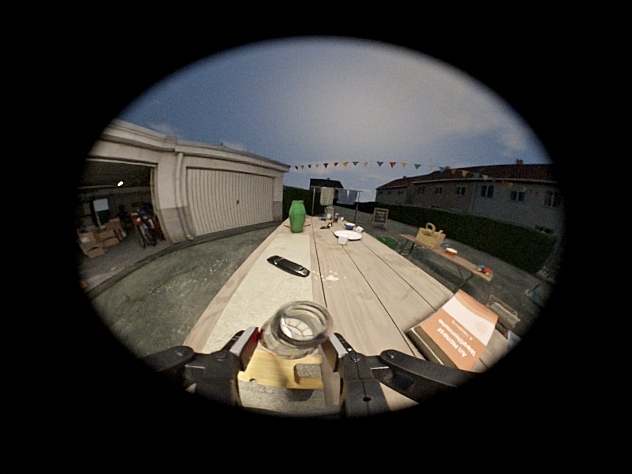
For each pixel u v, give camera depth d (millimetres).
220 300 169
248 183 2569
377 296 236
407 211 5552
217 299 169
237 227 2754
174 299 370
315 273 344
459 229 2585
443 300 163
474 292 466
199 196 1626
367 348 87
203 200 1733
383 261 431
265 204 3340
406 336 95
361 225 4046
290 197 4112
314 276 328
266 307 185
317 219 1360
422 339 64
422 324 87
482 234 1657
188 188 1357
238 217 2655
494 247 1164
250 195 2775
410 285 263
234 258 1280
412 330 92
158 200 859
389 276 323
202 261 1039
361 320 161
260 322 140
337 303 218
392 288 261
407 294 225
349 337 119
